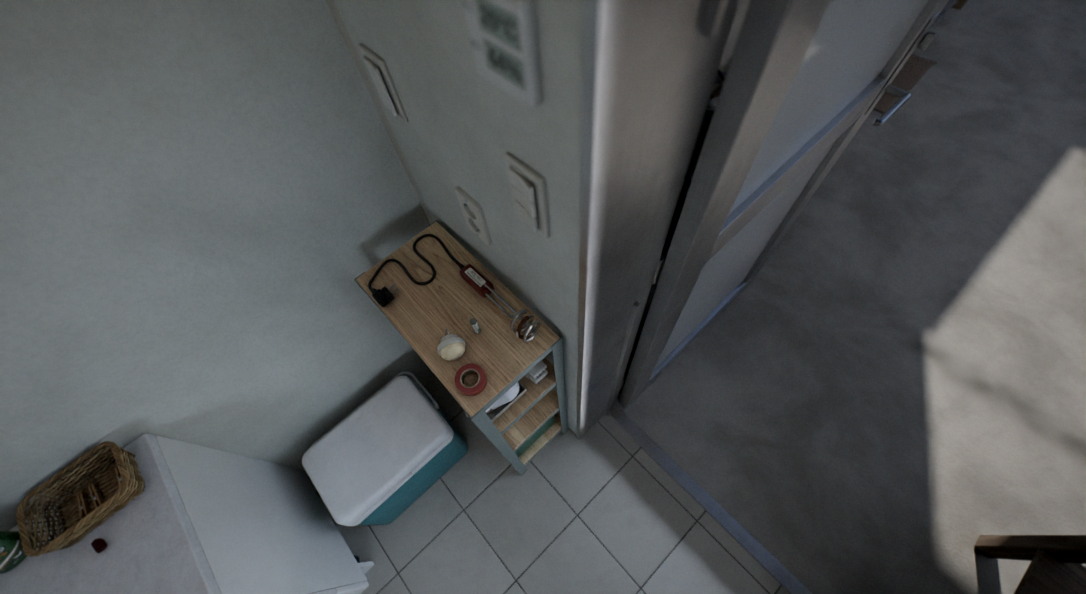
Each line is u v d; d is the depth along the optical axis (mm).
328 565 1278
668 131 504
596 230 542
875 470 1551
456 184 819
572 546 1518
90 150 635
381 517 1478
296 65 749
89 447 942
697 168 622
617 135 431
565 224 575
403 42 595
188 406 1056
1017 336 1737
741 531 1492
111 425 945
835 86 795
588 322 771
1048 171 2108
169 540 894
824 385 1709
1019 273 1866
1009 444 1554
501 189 666
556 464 1653
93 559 889
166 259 804
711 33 410
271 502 1261
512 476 1646
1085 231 1935
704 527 1511
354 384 1485
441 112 651
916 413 1630
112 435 962
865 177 2187
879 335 1787
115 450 926
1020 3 2745
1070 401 1605
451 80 558
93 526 901
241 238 878
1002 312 1789
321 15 727
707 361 1797
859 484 1534
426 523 1593
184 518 924
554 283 758
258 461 1368
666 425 1688
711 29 407
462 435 1737
